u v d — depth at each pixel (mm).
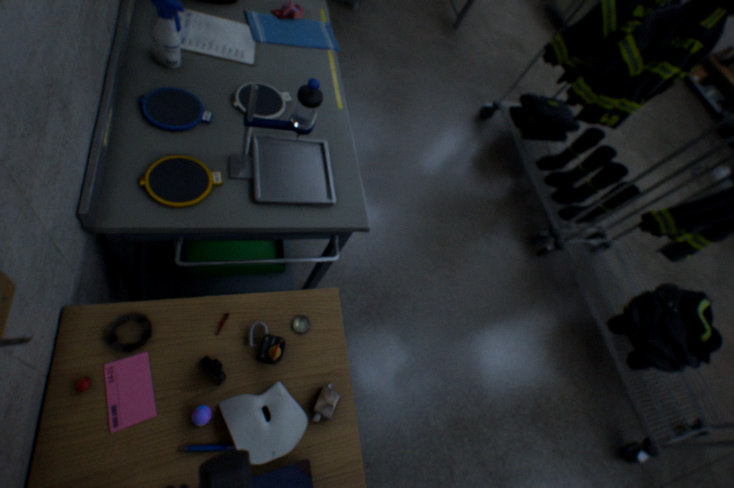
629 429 2294
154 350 820
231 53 1400
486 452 1908
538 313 2489
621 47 2229
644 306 2256
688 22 2108
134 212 989
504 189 3002
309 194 1214
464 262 2476
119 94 1147
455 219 2641
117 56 1131
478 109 3437
